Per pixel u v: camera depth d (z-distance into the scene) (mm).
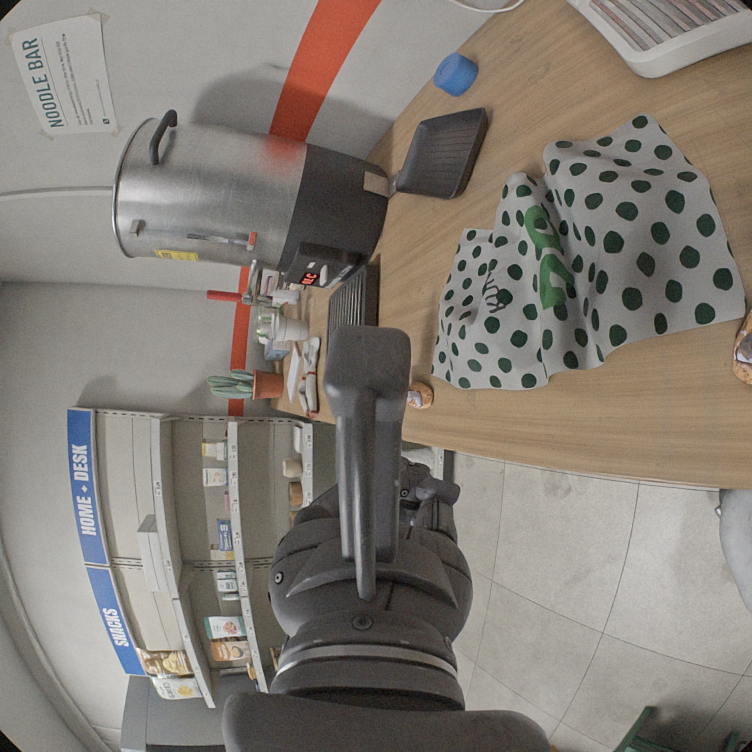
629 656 539
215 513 1297
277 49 286
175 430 1246
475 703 1051
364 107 431
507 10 183
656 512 645
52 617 712
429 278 351
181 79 295
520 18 177
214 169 329
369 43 290
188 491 1246
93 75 198
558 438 196
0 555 597
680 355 121
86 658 747
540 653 860
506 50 210
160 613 1057
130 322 1200
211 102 369
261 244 428
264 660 1276
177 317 1322
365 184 430
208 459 1311
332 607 52
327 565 58
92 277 1024
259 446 1438
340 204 425
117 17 118
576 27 126
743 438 83
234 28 227
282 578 62
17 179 312
